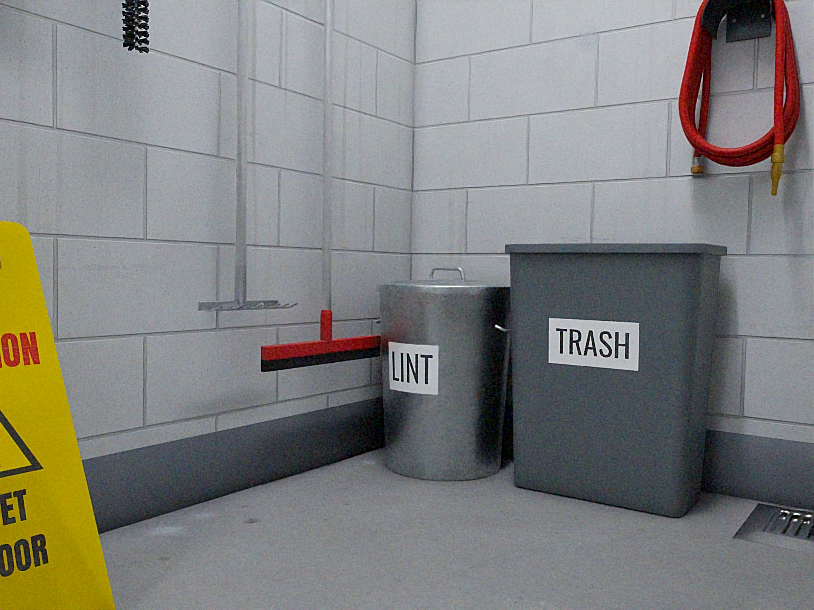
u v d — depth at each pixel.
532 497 1.840
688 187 1.921
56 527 1.116
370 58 2.198
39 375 1.148
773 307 1.816
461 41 2.286
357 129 2.163
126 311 1.562
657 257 1.676
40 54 1.389
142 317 1.595
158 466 1.644
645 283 1.695
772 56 1.802
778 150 1.675
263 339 1.890
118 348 1.551
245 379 1.846
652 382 1.703
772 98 1.805
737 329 1.864
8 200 1.353
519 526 1.627
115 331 1.543
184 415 1.697
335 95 2.077
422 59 2.368
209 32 1.709
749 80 1.832
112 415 1.546
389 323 2.014
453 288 1.907
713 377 1.899
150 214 1.600
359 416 2.227
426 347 1.941
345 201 2.132
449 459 1.962
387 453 2.075
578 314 1.791
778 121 1.675
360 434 2.235
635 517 1.703
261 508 1.716
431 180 2.362
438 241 2.353
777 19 1.674
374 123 2.227
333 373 2.121
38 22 1.384
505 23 2.201
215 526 1.591
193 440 1.720
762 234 1.826
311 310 2.034
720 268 1.882
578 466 1.820
